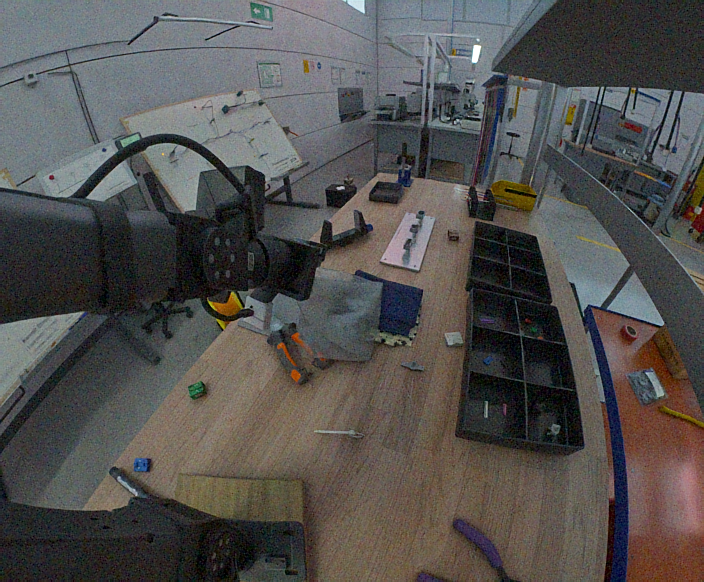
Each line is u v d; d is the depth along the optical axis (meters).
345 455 0.313
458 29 3.896
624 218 0.311
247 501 0.249
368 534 0.231
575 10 0.108
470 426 0.326
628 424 0.335
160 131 1.386
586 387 0.338
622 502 0.233
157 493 0.251
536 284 0.545
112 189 1.016
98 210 0.084
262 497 0.254
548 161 0.726
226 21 1.161
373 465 0.300
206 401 0.373
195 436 0.326
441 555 0.202
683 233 2.612
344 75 3.995
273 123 2.277
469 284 0.529
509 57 0.386
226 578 0.124
